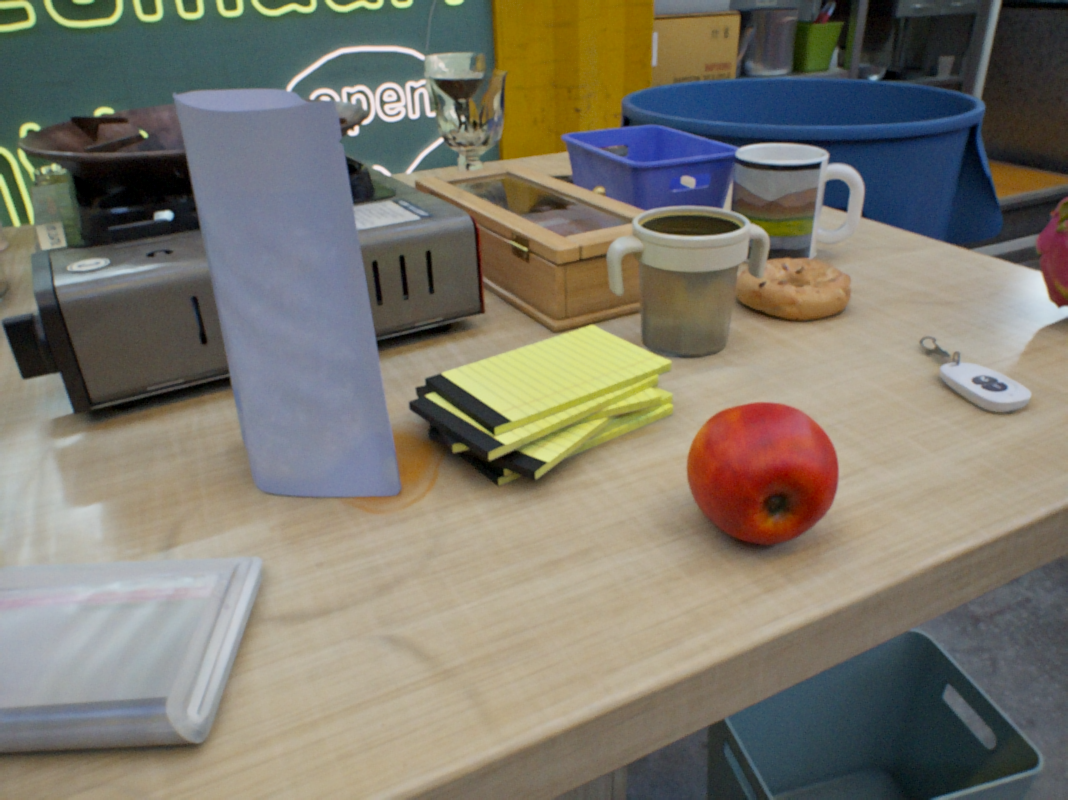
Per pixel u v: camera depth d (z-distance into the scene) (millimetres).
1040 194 2839
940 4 5358
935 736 1004
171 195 604
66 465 467
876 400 507
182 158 556
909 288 677
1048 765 1111
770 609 345
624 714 309
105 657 309
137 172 572
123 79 1502
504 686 313
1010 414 486
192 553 392
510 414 437
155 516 420
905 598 370
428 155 1823
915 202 1272
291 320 383
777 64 2680
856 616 357
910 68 5798
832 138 1183
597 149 806
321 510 420
